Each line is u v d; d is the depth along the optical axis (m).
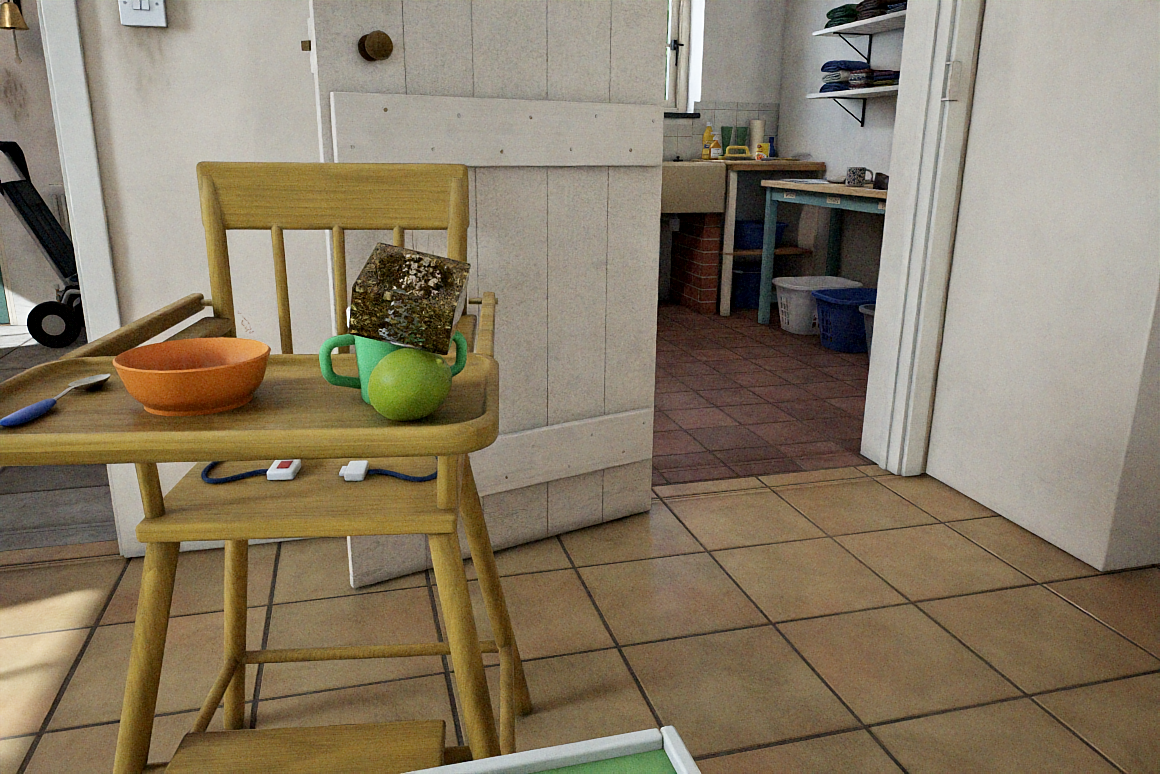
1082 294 2.045
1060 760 1.412
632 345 2.179
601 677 1.619
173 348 0.772
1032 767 1.395
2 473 2.576
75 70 1.768
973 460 2.445
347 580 1.968
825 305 4.240
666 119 5.299
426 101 1.722
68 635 1.738
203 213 1.142
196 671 1.624
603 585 1.958
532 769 0.724
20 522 2.247
